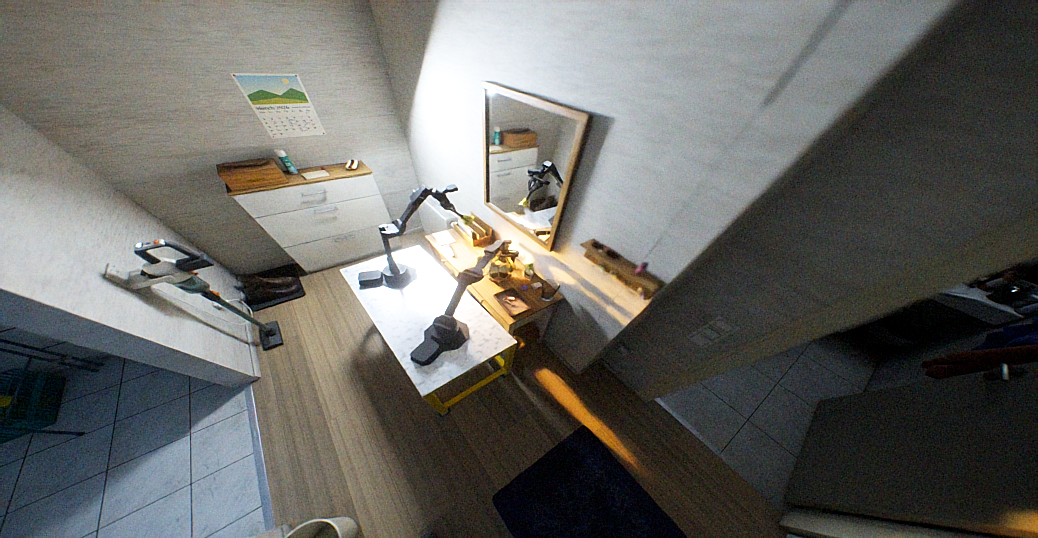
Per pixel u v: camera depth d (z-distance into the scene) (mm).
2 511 1265
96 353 1766
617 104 777
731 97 583
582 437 1664
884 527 1108
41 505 1288
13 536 1212
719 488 1528
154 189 1689
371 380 1826
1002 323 1752
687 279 1140
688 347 1321
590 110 851
